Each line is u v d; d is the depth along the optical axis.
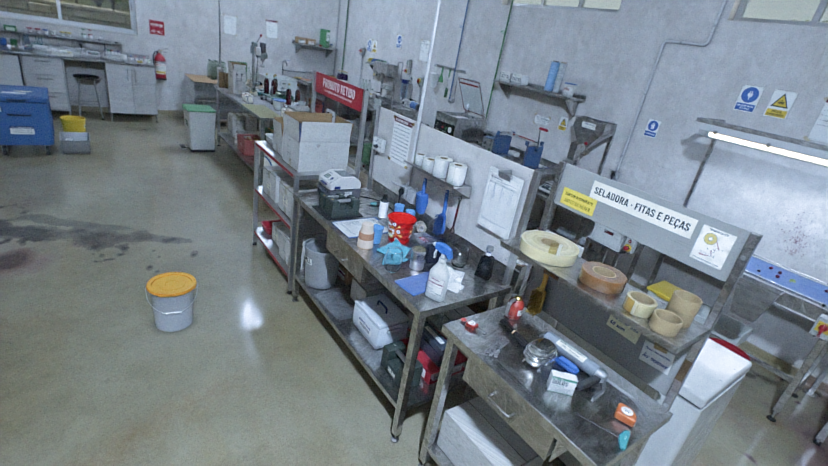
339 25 8.718
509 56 5.417
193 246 3.804
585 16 4.568
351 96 3.241
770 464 2.630
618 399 1.631
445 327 1.867
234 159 6.140
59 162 4.994
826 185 3.224
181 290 2.733
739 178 3.647
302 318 3.146
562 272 1.655
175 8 7.144
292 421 2.333
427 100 6.783
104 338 2.650
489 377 1.699
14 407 2.140
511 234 2.220
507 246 1.813
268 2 7.879
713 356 2.025
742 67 3.548
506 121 5.570
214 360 2.636
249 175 5.654
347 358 2.846
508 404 1.633
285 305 3.253
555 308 1.961
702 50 3.758
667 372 1.595
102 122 6.684
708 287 3.924
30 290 2.933
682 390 1.801
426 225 2.868
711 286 3.904
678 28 3.887
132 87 6.877
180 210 4.398
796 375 2.863
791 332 3.485
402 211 2.818
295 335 2.966
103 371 2.425
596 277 1.553
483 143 5.122
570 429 1.455
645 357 1.655
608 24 4.384
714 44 3.684
